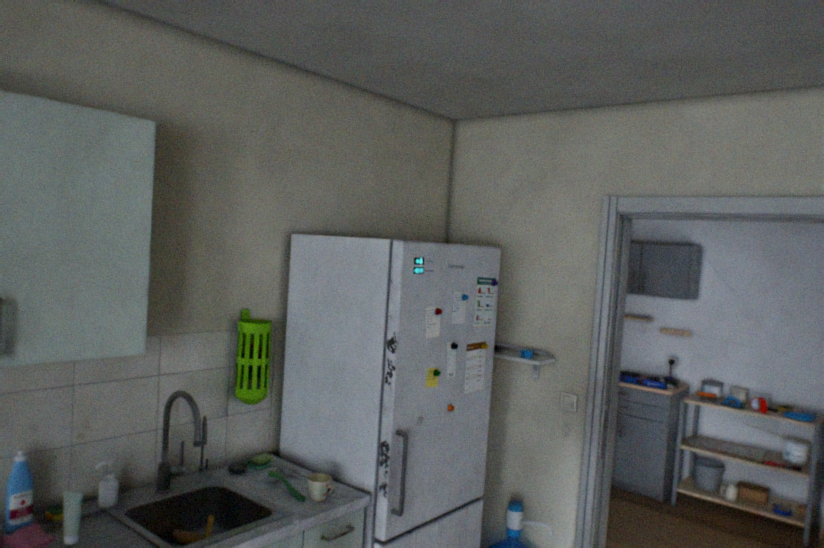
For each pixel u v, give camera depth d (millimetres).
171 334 2342
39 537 1838
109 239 1811
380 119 3106
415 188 3352
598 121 3034
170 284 2323
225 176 2464
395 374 2329
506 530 3120
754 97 2606
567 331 3130
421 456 2488
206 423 2266
